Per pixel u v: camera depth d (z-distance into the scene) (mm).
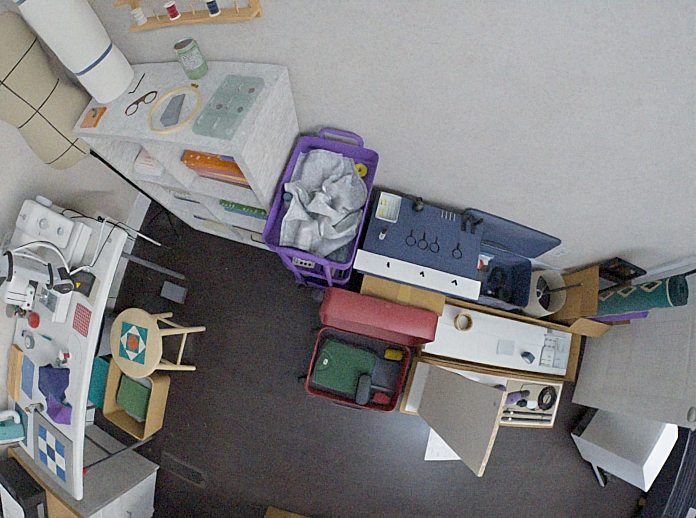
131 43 620
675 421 609
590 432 1163
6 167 613
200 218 1530
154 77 671
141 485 1033
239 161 643
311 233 898
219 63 676
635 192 657
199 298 1543
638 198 672
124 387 1258
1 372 647
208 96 642
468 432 819
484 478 1297
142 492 1034
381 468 1328
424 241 1099
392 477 1313
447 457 1341
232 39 614
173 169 829
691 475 731
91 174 1128
